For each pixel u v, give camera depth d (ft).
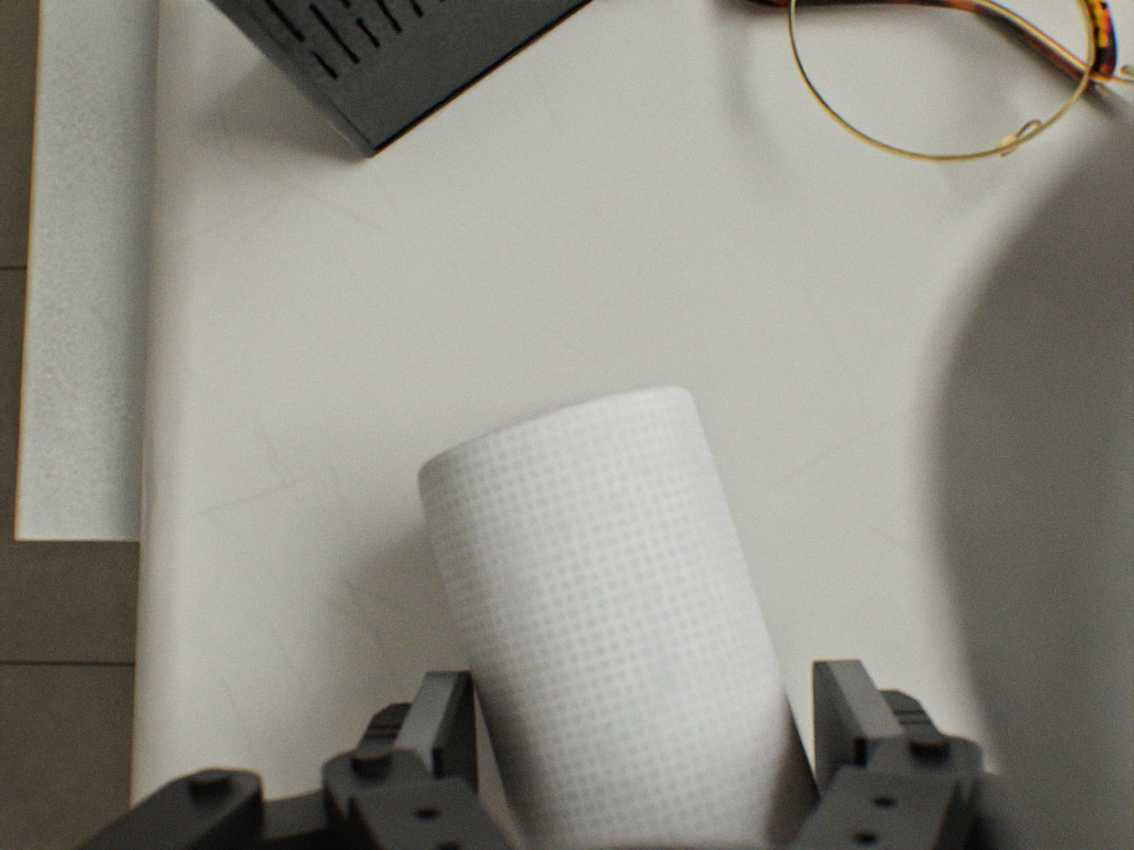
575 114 0.797
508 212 0.795
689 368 0.770
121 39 0.907
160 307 0.827
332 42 0.659
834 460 0.753
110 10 0.911
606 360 0.777
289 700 0.780
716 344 0.770
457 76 0.776
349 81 0.704
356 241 0.806
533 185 0.795
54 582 3.748
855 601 0.743
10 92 3.937
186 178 0.829
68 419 0.882
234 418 0.804
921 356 0.753
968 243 0.757
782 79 0.782
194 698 0.788
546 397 0.780
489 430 0.782
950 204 0.760
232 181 0.822
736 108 0.784
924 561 0.740
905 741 0.554
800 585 0.748
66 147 0.904
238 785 0.537
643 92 0.792
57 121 0.907
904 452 0.749
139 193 0.893
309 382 0.800
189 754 0.785
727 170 0.780
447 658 0.770
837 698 0.620
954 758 0.533
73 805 3.668
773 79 0.783
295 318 0.806
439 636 0.773
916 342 0.754
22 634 3.743
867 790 0.464
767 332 0.766
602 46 0.799
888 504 0.747
